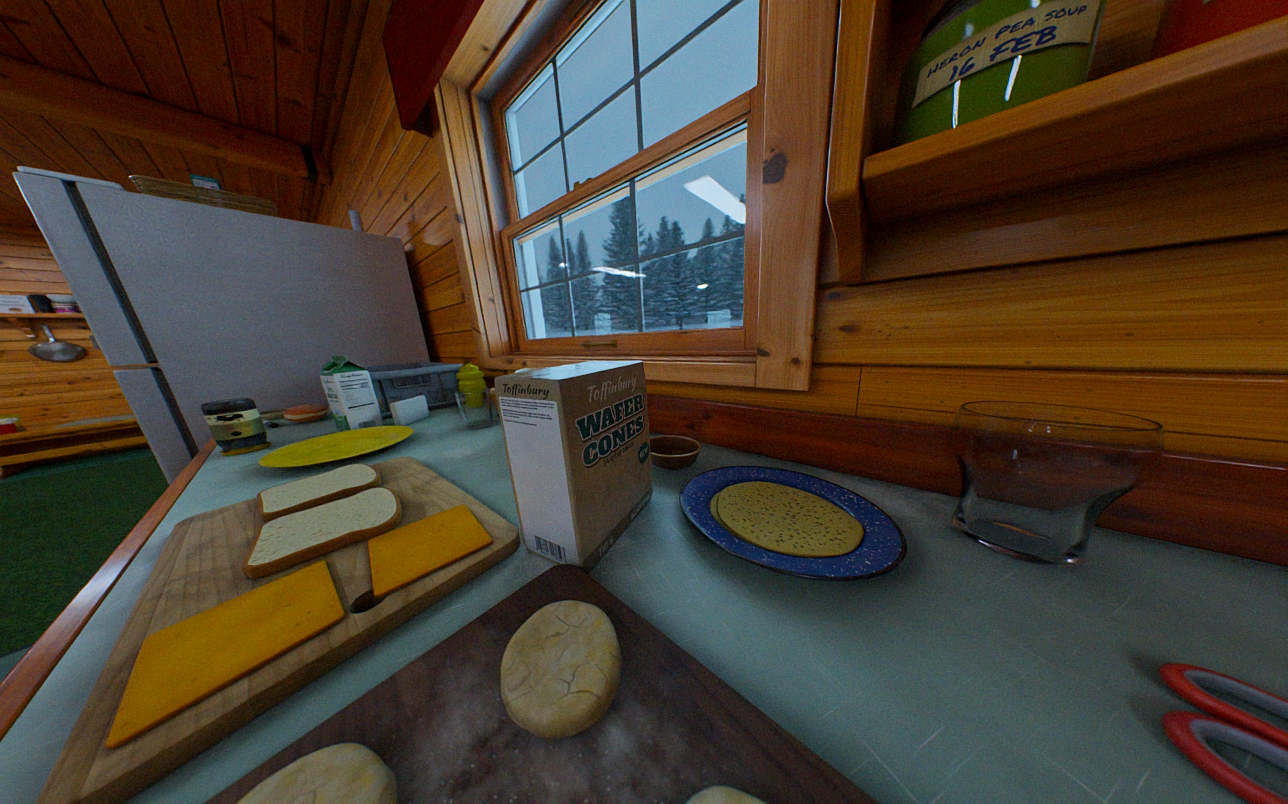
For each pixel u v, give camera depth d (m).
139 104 1.363
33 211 0.683
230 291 0.895
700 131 0.509
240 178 2.036
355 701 0.151
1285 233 0.200
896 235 0.306
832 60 0.306
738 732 0.132
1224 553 0.230
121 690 0.161
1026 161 0.197
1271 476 0.212
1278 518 0.213
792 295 0.376
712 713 0.139
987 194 0.246
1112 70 0.215
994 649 0.173
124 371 0.782
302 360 1.020
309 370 1.035
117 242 0.758
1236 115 0.160
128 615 0.226
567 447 0.210
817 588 0.219
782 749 0.126
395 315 1.198
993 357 0.294
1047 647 0.172
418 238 1.183
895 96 0.284
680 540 0.277
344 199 1.793
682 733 0.132
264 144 1.636
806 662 0.171
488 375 1.057
